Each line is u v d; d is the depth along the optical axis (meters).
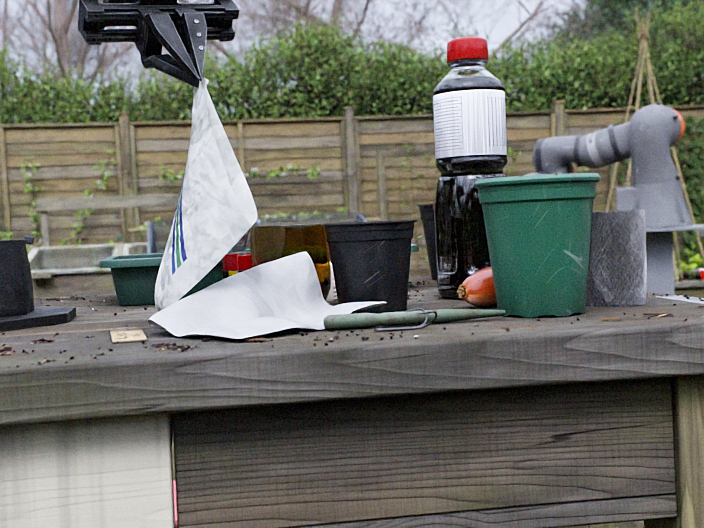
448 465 0.717
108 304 1.173
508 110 9.339
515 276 0.797
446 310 0.783
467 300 0.897
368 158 8.528
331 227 0.890
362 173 8.523
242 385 0.660
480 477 0.721
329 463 0.703
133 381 0.649
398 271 0.890
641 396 0.739
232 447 0.692
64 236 8.140
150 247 4.733
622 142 3.655
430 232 1.341
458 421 0.717
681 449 0.741
